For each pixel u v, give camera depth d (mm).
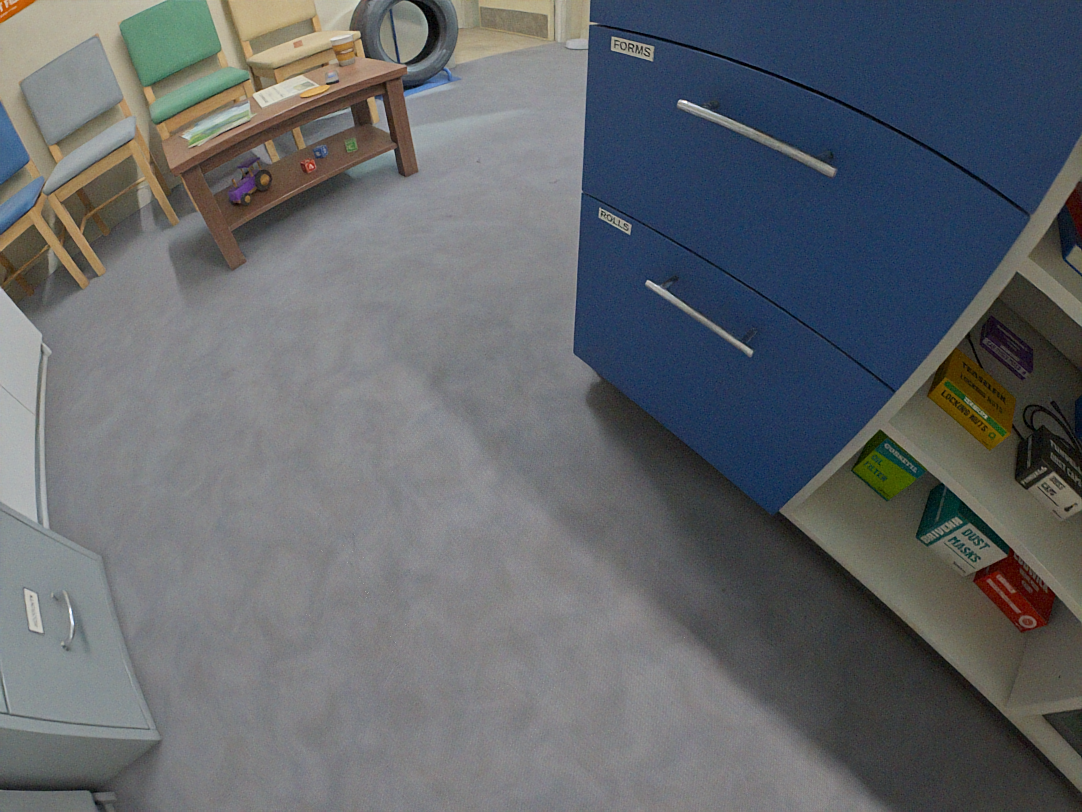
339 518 817
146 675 601
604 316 768
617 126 498
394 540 797
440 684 659
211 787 508
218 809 487
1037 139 186
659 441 918
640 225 579
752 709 627
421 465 884
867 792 517
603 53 437
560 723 628
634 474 877
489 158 1609
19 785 271
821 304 443
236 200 1215
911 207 306
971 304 318
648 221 564
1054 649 450
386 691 647
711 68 364
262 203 1244
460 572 768
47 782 325
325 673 655
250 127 1003
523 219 1355
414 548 790
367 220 1379
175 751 531
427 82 2254
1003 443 462
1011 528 393
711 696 645
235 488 843
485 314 1116
